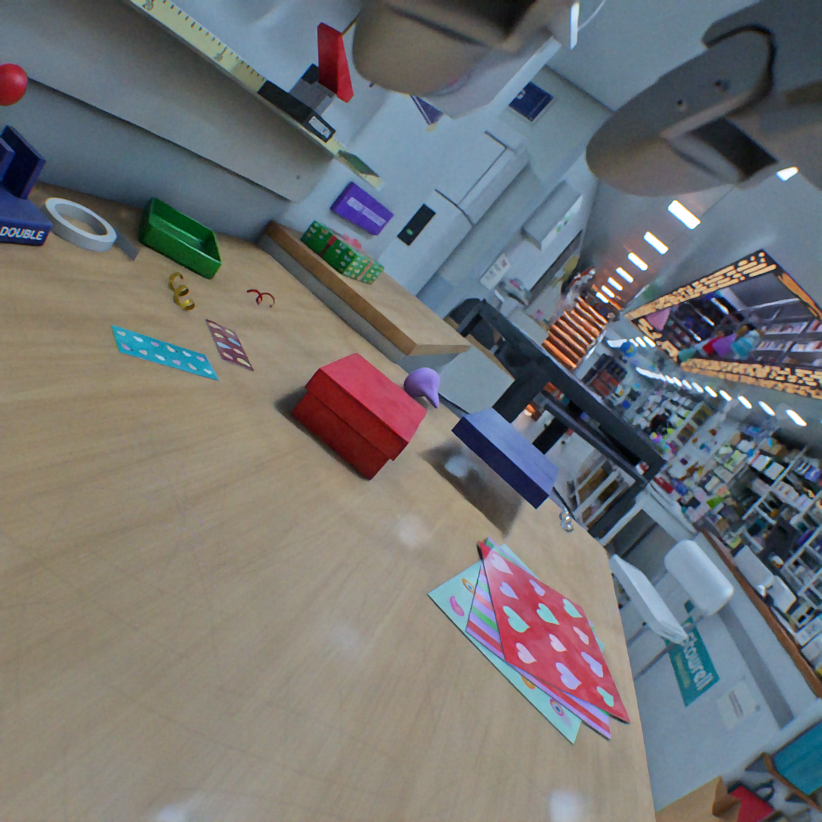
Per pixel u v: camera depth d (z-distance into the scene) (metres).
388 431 0.447
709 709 1.830
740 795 1.426
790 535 2.698
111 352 0.332
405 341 0.866
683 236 3.261
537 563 0.573
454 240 2.549
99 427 0.268
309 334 0.688
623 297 6.983
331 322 0.818
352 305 0.880
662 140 0.089
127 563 0.212
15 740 0.117
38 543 0.183
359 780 0.198
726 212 2.443
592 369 8.586
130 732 0.150
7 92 0.197
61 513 0.204
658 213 3.258
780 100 0.064
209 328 0.481
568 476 6.765
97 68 0.400
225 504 0.298
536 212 2.649
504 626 0.396
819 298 2.328
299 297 0.808
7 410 0.221
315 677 0.236
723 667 1.968
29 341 0.272
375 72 0.088
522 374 1.500
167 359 0.379
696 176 0.094
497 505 0.645
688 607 2.603
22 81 0.201
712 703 1.844
